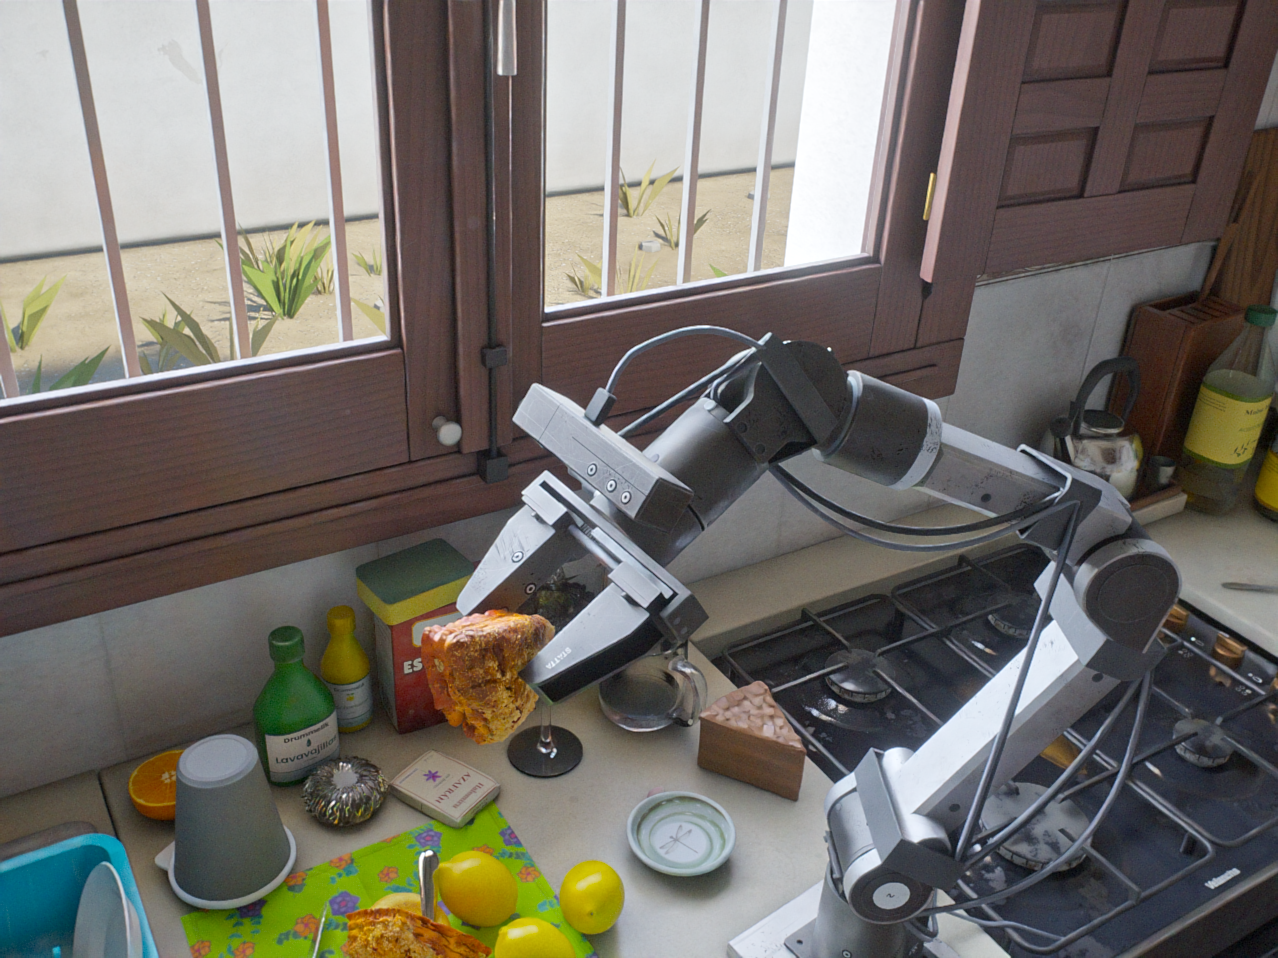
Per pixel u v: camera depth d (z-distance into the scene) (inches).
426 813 43.43
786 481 29.39
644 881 41.40
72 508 39.06
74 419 37.84
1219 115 56.14
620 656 26.17
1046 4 49.00
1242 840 44.34
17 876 36.65
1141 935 41.80
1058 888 43.25
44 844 41.46
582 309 46.43
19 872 36.65
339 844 42.17
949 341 57.93
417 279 41.81
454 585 45.04
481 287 42.66
